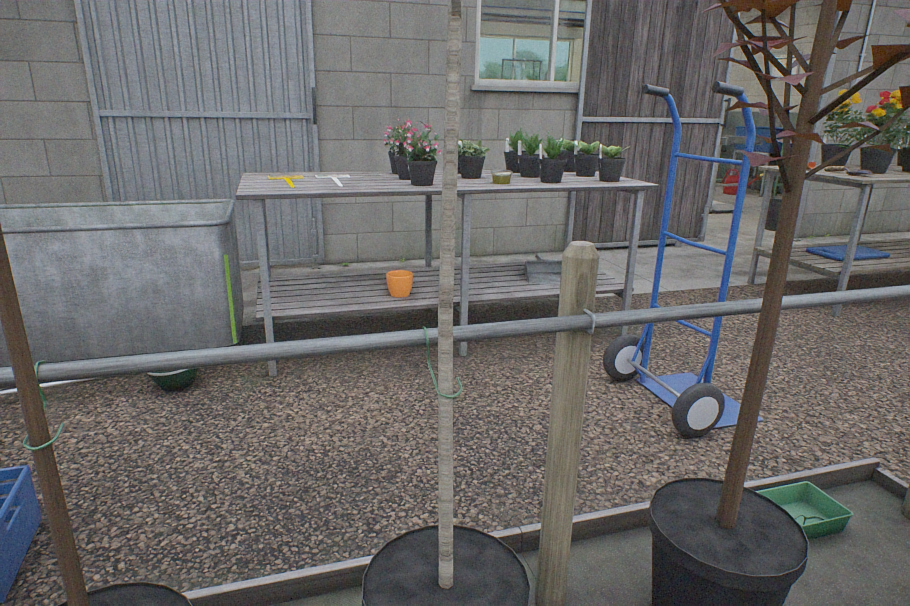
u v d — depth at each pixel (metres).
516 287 2.807
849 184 3.105
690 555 1.077
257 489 1.715
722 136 6.658
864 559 1.434
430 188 2.390
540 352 2.703
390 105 3.883
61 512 0.774
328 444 1.947
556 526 1.188
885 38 4.844
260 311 2.441
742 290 3.685
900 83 5.031
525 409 2.194
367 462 1.853
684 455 1.923
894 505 1.633
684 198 4.699
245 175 2.689
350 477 1.778
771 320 1.008
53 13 3.223
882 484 1.714
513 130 4.177
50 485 0.758
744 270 4.139
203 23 3.412
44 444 0.732
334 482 1.753
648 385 2.380
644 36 4.181
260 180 2.532
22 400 0.719
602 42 4.107
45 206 2.573
